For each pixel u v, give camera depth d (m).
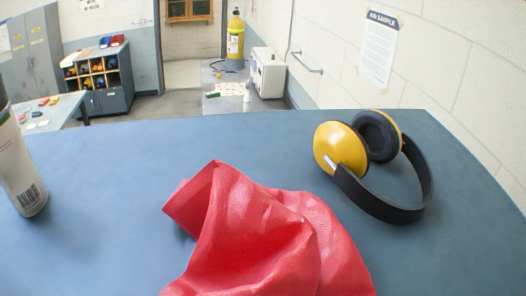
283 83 1.994
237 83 2.288
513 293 0.187
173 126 0.461
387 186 0.364
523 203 0.361
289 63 1.933
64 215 0.280
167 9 4.526
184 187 0.257
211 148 0.415
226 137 0.440
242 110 1.910
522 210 0.362
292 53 1.628
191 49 5.357
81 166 0.359
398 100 0.836
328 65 1.334
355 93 1.114
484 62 0.453
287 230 0.207
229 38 2.383
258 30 2.814
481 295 0.202
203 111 1.875
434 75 0.647
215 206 0.214
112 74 3.332
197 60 5.375
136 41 3.428
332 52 1.270
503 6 0.339
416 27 0.677
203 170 0.248
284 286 0.159
